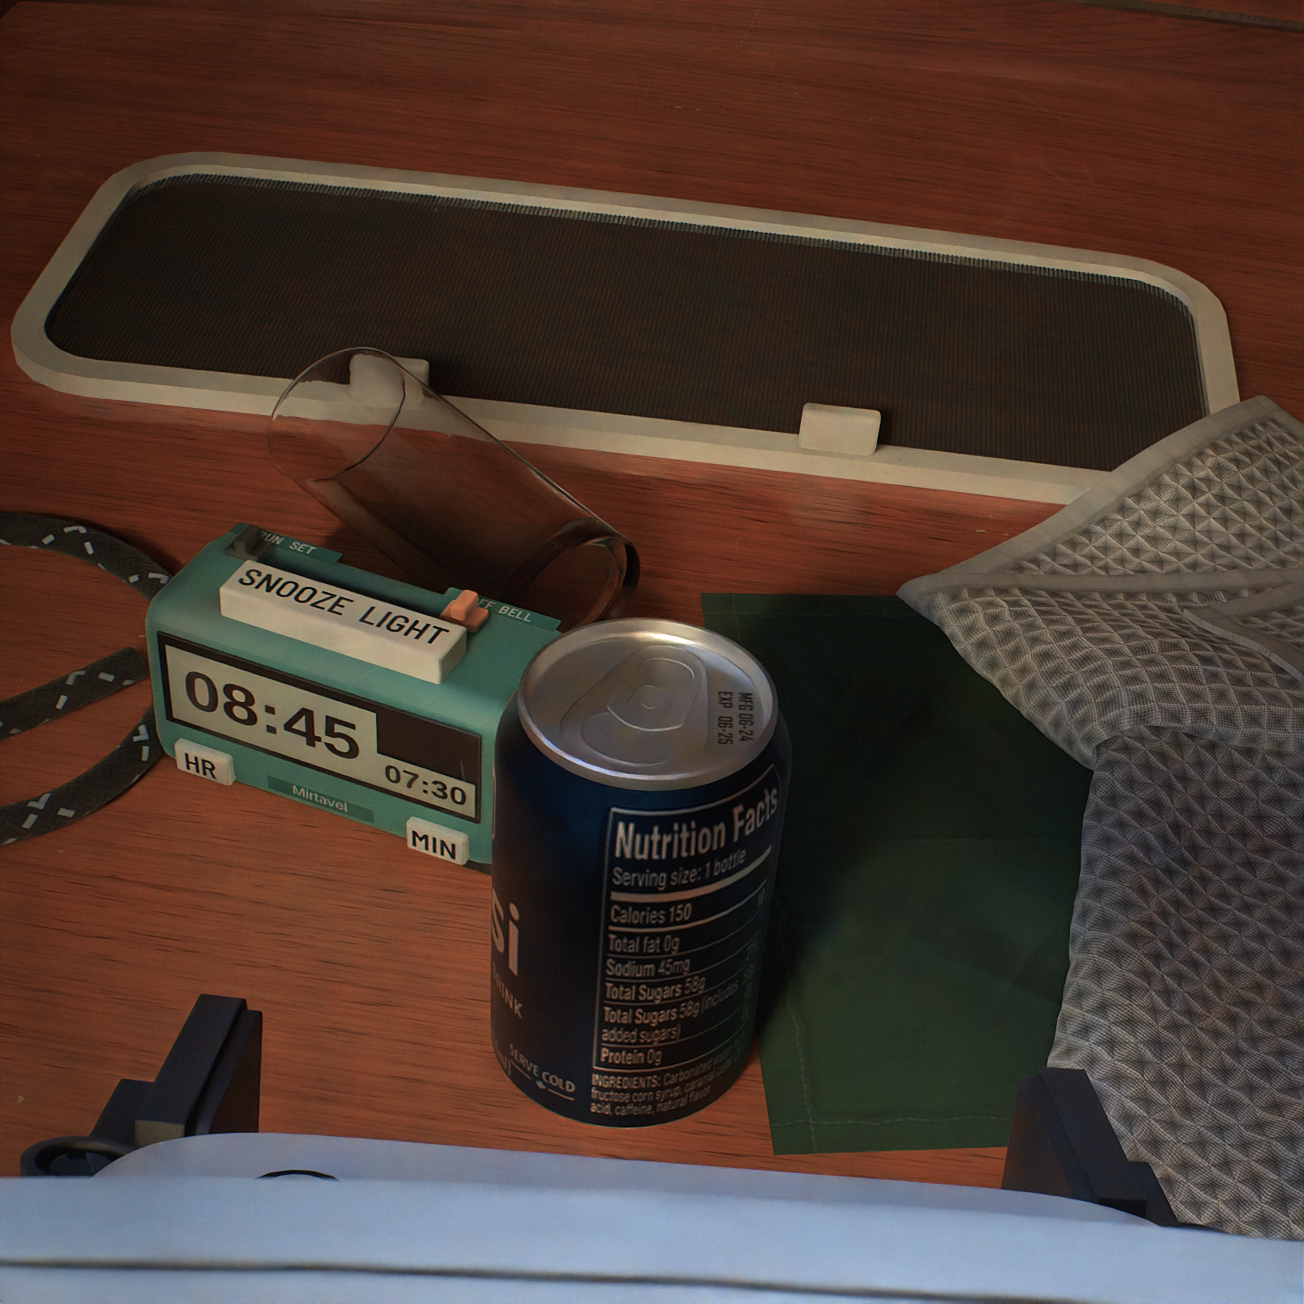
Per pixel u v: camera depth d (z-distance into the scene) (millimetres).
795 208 854
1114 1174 239
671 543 683
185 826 557
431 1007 530
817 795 610
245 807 567
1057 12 967
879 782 618
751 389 747
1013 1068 550
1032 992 570
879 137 911
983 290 831
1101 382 796
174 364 701
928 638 669
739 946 480
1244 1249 68
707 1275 60
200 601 534
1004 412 770
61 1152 209
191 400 690
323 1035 516
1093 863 591
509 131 864
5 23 873
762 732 451
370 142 840
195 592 536
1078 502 727
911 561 697
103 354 699
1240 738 632
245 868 551
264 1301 56
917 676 655
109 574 624
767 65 947
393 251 782
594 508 689
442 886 560
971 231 863
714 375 756
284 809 569
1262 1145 539
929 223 863
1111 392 792
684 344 768
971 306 814
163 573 615
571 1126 511
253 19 907
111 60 860
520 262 783
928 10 959
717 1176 197
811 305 801
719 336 769
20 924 522
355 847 564
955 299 814
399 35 915
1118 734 624
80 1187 62
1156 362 807
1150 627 663
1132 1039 546
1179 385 804
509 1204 63
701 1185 195
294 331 734
